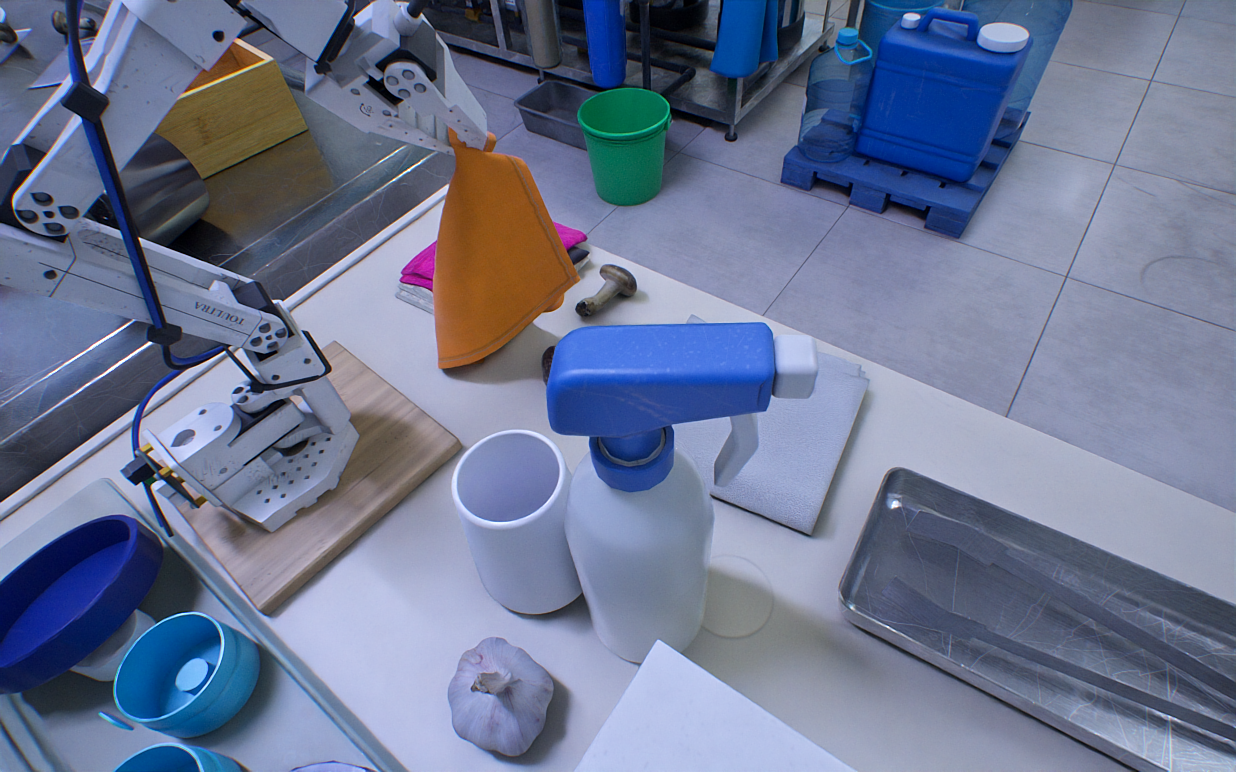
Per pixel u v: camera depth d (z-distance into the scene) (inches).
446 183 29.47
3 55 38.91
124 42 10.40
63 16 39.87
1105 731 13.57
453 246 17.62
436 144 15.70
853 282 67.24
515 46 98.51
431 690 15.01
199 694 13.59
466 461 13.89
